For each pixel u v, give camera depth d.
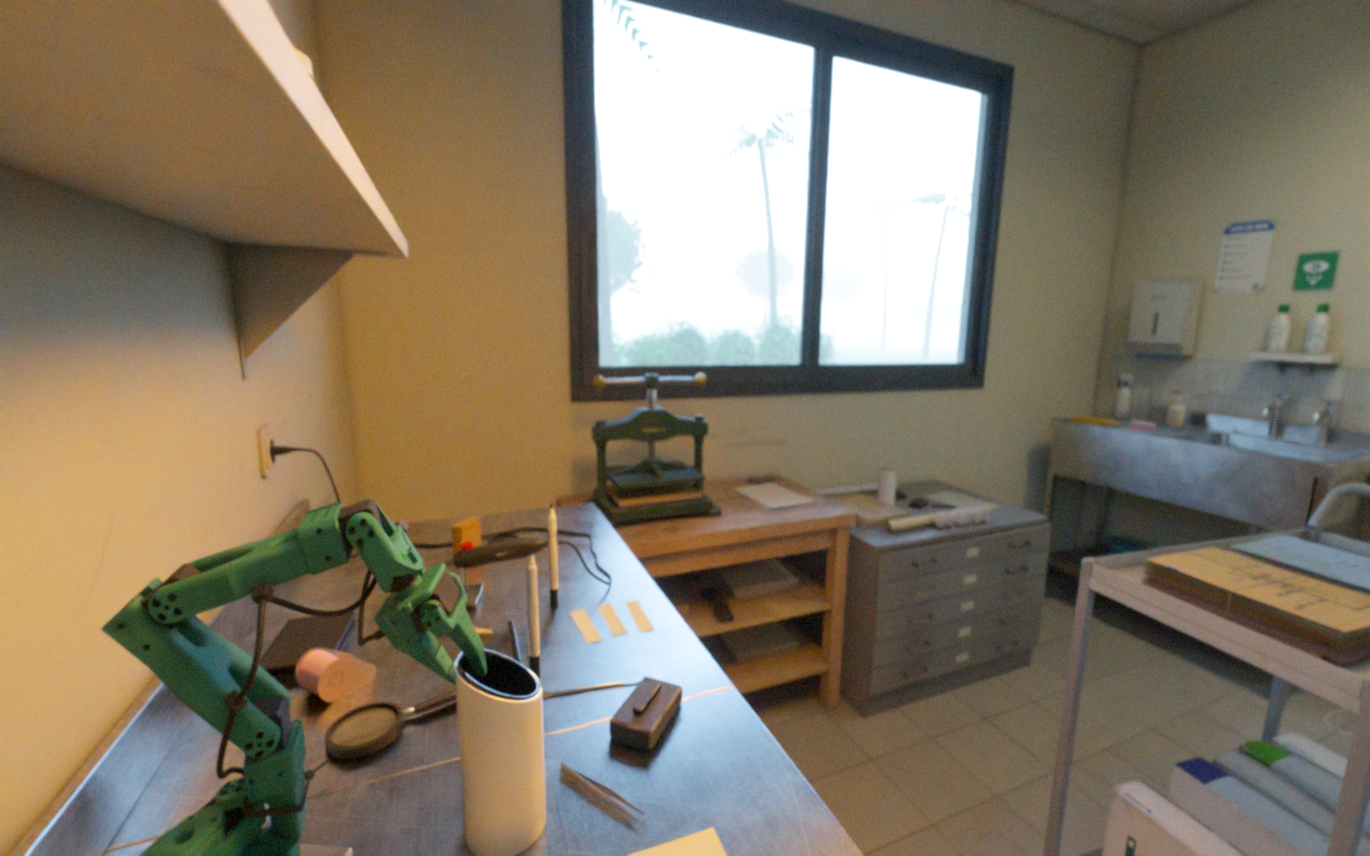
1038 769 2.100
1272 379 2.893
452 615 0.527
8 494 0.482
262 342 1.036
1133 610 3.316
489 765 0.524
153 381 0.723
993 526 2.484
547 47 2.103
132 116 0.358
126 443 0.657
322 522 0.468
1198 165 3.136
